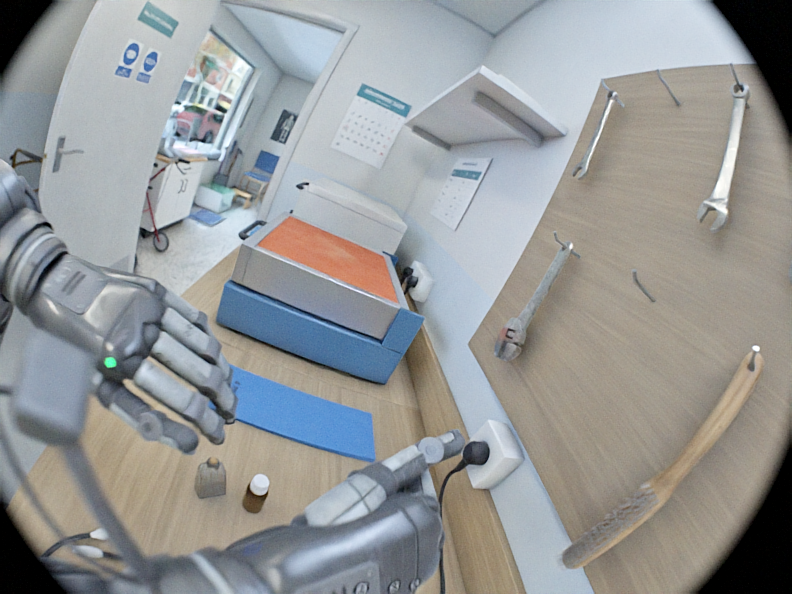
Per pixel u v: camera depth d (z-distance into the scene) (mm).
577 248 419
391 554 102
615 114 381
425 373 743
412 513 119
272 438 444
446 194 1145
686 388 188
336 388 637
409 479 145
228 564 73
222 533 262
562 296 421
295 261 603
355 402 624
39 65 558
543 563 243
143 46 805
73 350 53
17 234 88
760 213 130
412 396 734
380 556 99
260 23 2338
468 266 792
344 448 487
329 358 661
